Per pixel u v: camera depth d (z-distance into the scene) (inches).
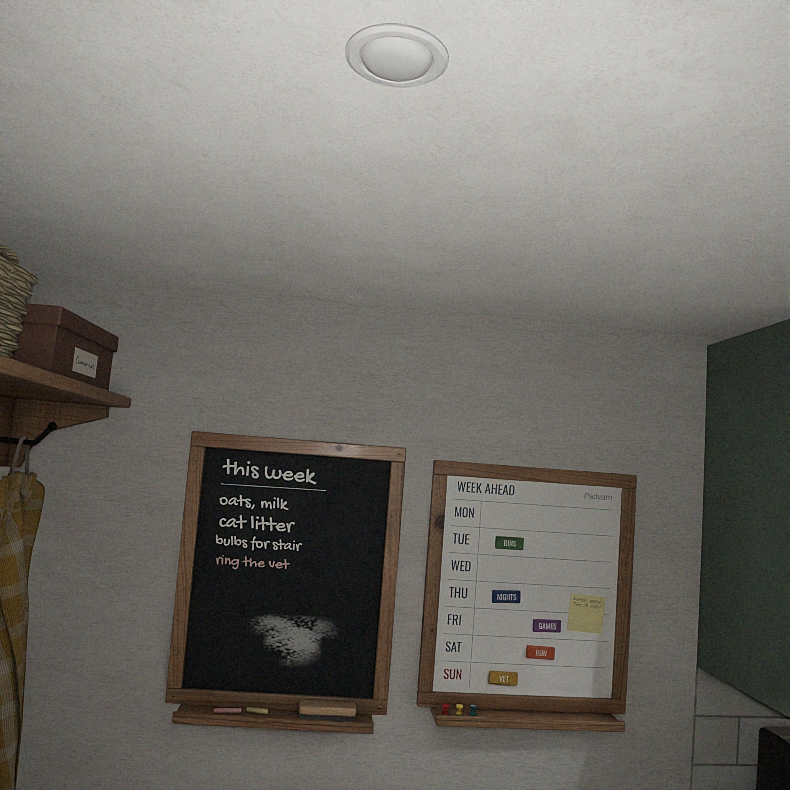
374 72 22.77
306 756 53.00
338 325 56.73
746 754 55.70
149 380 54.92
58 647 52.21
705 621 55.66
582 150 27.81
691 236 36.25
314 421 55.75
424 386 56.84
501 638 54.94
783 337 48.71
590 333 58.57
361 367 56.54
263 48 22.42
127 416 54.48
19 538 46.51
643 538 57.15
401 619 54.73
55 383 39.04
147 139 29.67
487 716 51.54
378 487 55.34
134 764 51.81
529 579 55.63
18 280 35.52
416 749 53.78
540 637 55.22
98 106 26.98
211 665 52.79
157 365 55.10
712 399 57.72
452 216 36.23
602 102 24.11
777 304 47.66
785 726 56.23
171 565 53.60
